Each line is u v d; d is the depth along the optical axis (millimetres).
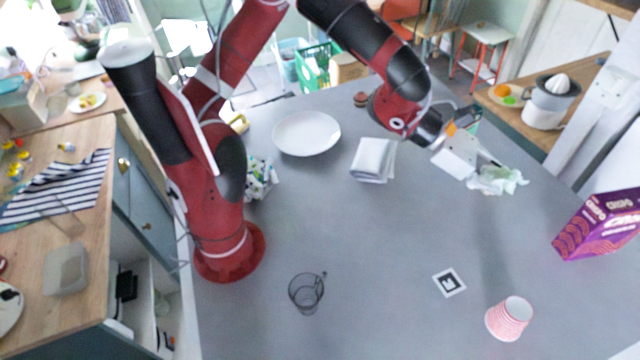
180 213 1053
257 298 844
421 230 946
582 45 2226
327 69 2901
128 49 482
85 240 1008
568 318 757
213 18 3193
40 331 825
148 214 1557
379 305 810
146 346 1195
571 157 1053
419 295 820
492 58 2886
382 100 703
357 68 2298
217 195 702
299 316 806
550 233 910
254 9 785
